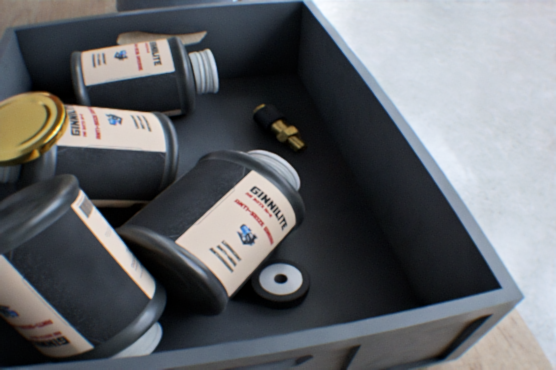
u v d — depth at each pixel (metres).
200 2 0.625
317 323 0.334
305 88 0.543
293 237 0.390
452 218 0.285
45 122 0.304
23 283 0.227
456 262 0.287
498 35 1.124
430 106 0.879
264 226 0.316
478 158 0.778
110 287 0.253
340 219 0.405
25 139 0.296
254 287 0.337
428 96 0.902
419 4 1.230
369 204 0.418
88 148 0.322
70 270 0.237
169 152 0.357
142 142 0.347
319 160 0.457
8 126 0.306
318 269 0.368
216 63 0.532
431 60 1.005
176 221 0.292
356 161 0.431
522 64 1.022
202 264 0.282
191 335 0.324
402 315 0.230
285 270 0.348
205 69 0.457
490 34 1.124
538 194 0.721
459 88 0.930
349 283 0.360
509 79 0.969
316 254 0.379
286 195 0.332
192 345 0.318
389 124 0.350
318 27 0.460
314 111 0.512
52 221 0.233
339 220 0.405
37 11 0.729
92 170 0.325
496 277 0.246
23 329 0.245
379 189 0.390
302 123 0.496
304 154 0.462
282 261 0.355
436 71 0.972
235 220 0.303
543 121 0.865
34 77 0.490
